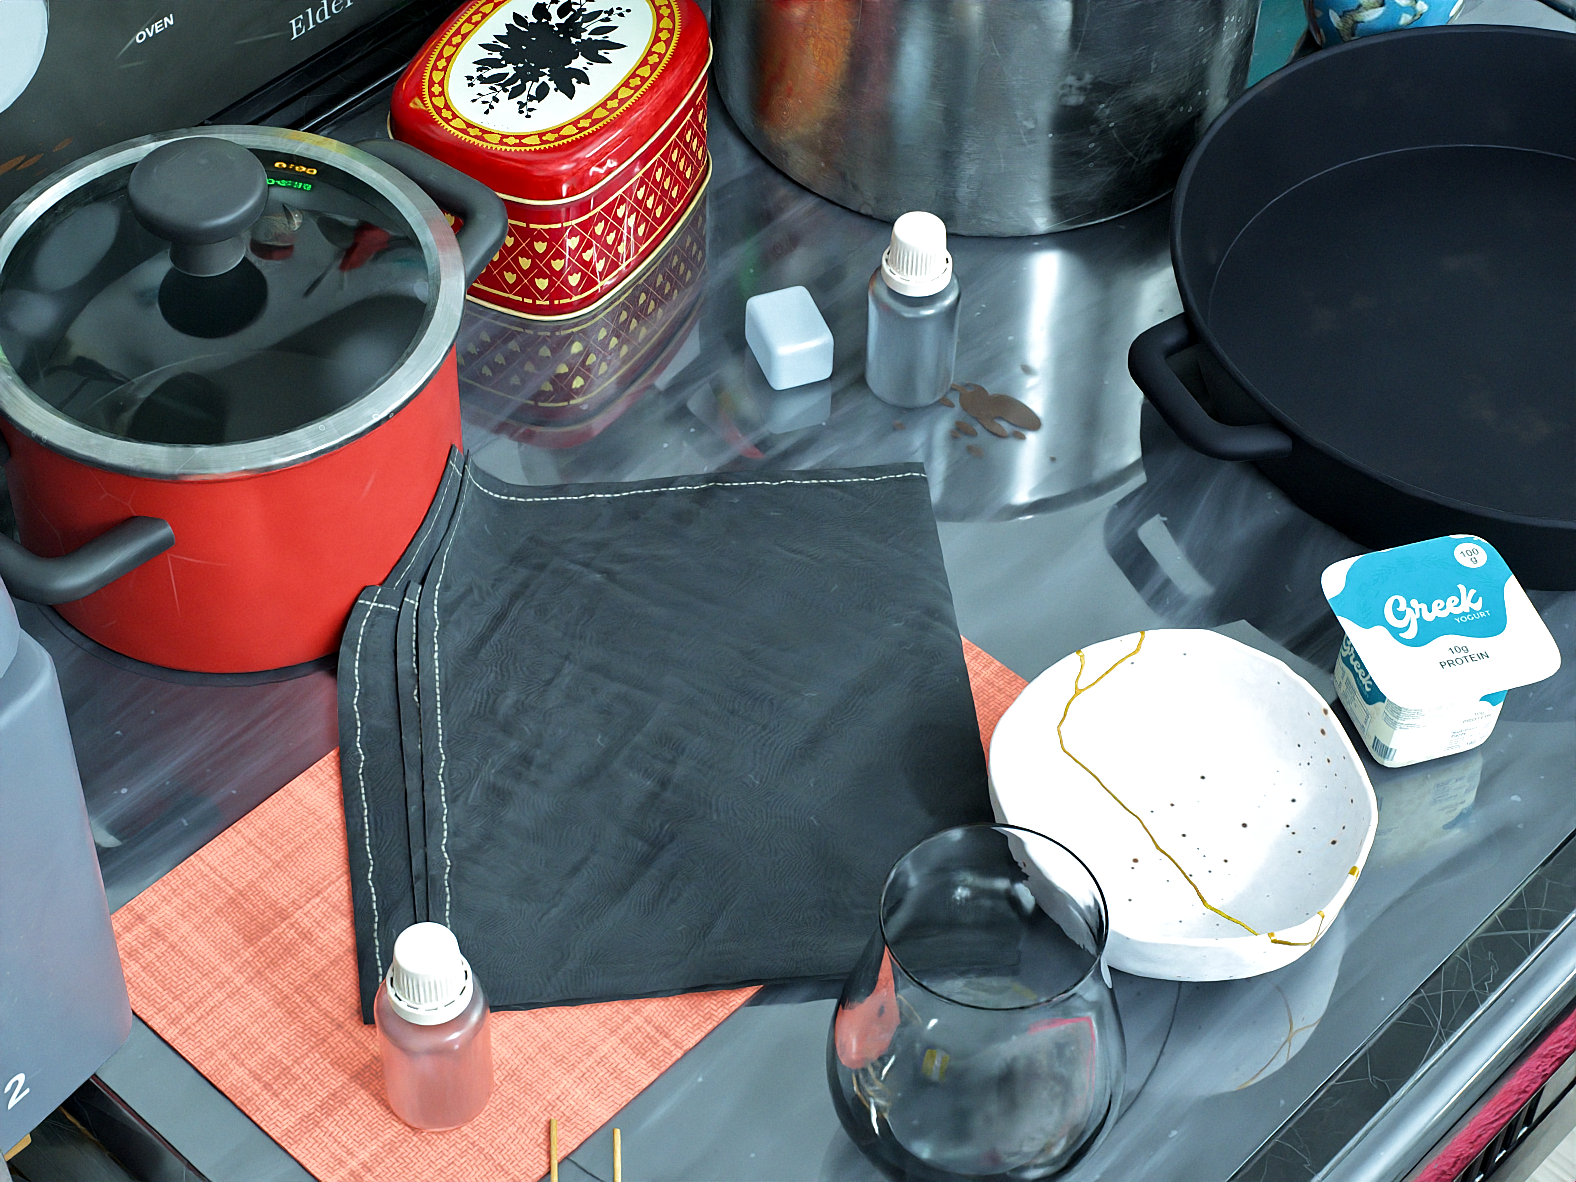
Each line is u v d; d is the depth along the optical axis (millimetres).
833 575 1102
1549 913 1020
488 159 1142
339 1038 981
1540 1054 1004
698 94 1203
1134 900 1012
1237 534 1128
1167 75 1186
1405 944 1015
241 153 1018
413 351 1027
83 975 894
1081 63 1162
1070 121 1182
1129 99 1184
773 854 1024
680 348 1182
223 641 1060
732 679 1071
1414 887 1029
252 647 1064
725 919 1007
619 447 1149
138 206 1004
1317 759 1035
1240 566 1118
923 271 1117
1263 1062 985
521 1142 958
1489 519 1069
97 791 1043
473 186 1118
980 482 1141
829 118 1202
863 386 1171
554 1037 983
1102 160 1201
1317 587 1112
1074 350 1186
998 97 1169
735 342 1185
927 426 1159
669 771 1045
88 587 1001
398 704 1063
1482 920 1022
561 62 1174
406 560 1073
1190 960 970
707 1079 976
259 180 1011
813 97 1200
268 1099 966
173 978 994
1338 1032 993
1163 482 1143
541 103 1159
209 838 1031
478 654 1076
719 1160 958
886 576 1103
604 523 1120
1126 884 1016
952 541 1123
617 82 1167
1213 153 1192
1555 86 1242
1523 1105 1009
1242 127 1206
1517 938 1014
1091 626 1098
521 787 1040
